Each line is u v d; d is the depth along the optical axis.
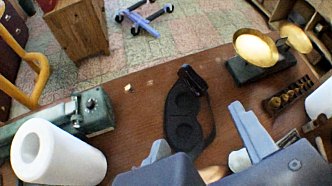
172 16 2.083
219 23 1.997
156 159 0.122
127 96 0.477
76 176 0.247
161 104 0.461
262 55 0.415
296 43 0.442
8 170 0.351
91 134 0.391
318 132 0.387
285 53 0.508
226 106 0.451
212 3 2.242
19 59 1.823
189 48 1.778
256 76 0.463
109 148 0.401
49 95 1.535
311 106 0.400
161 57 1.724
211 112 0.444
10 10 1.627
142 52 1.770
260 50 0.424
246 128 0.089
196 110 0.432
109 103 0.417
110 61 1.726
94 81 1.602
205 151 0.392
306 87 0.459
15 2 2.136
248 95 0.465
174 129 0.406
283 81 0.486
